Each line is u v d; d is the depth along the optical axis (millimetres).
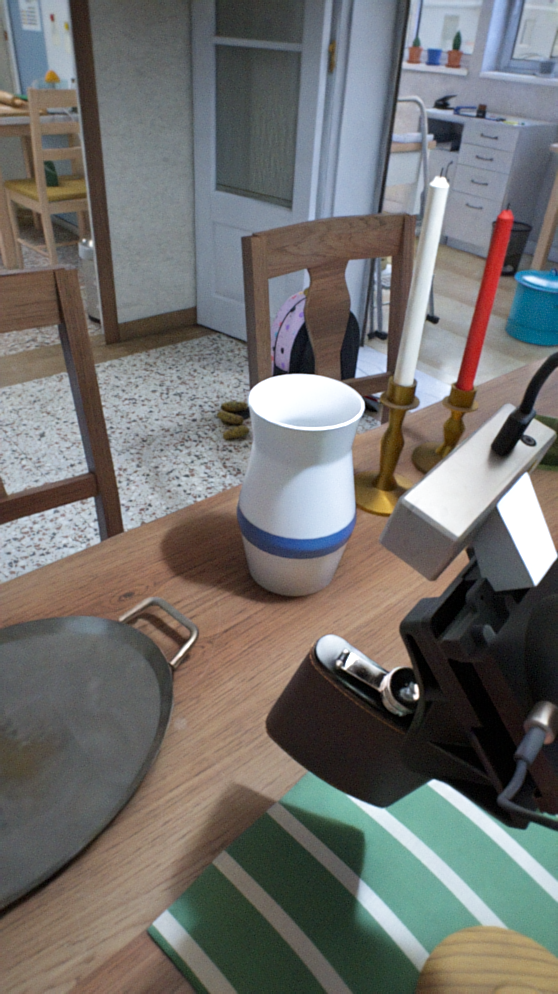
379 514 751
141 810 461
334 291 1299
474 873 437
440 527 217
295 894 420
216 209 2787
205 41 2470
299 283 2688
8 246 3594
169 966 387
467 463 243
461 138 4567
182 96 2608
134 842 443
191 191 2833
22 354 2796
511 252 4151
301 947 397
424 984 378
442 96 4617
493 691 247
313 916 411
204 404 2525
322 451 544
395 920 412
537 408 991
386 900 421
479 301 721
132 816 457
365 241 1285
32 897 413
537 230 4424
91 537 1858
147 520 1933
